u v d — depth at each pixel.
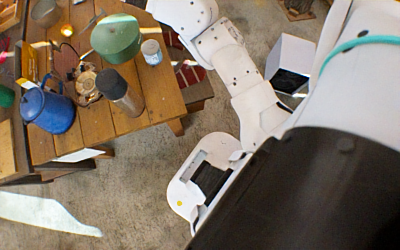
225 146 1.089
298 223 0.063
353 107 0.076
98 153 1.088
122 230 1.358
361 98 0.075
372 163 0.058
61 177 1.411
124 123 0.724
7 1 0.845
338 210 0.057
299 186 0.072
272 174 0.088
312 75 0.210
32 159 0.695
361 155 0.061
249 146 0.407
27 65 0.679
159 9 0.352
